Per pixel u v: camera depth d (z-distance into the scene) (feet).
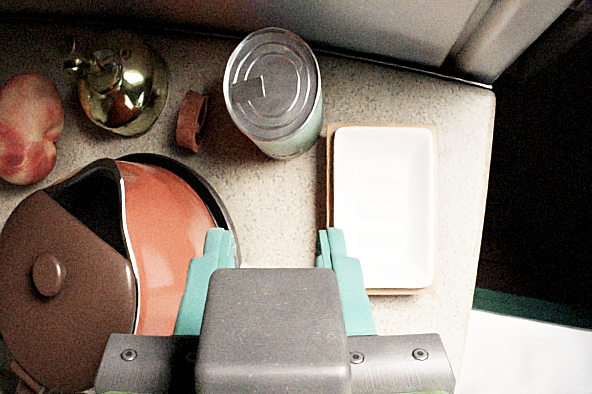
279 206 1.668
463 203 1.619
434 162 1.511
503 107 4.518
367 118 1.653
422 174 1.500
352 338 0.479
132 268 1.078
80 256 1.067
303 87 1.321
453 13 1.223
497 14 1.186
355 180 1.575
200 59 1.704
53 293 1.006
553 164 4.461
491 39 1.319
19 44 1.771
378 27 1.438
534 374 1.978
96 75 1.459
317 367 0.337
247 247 1.672
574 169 4.440
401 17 1.331
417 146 1.515
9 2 1.674
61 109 1.630
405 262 1.544
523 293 4.452
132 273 1.074
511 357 1.990
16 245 1.082
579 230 4.419
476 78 1.655
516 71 1.846
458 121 1.628
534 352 1.982
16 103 1.494
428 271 1.465
